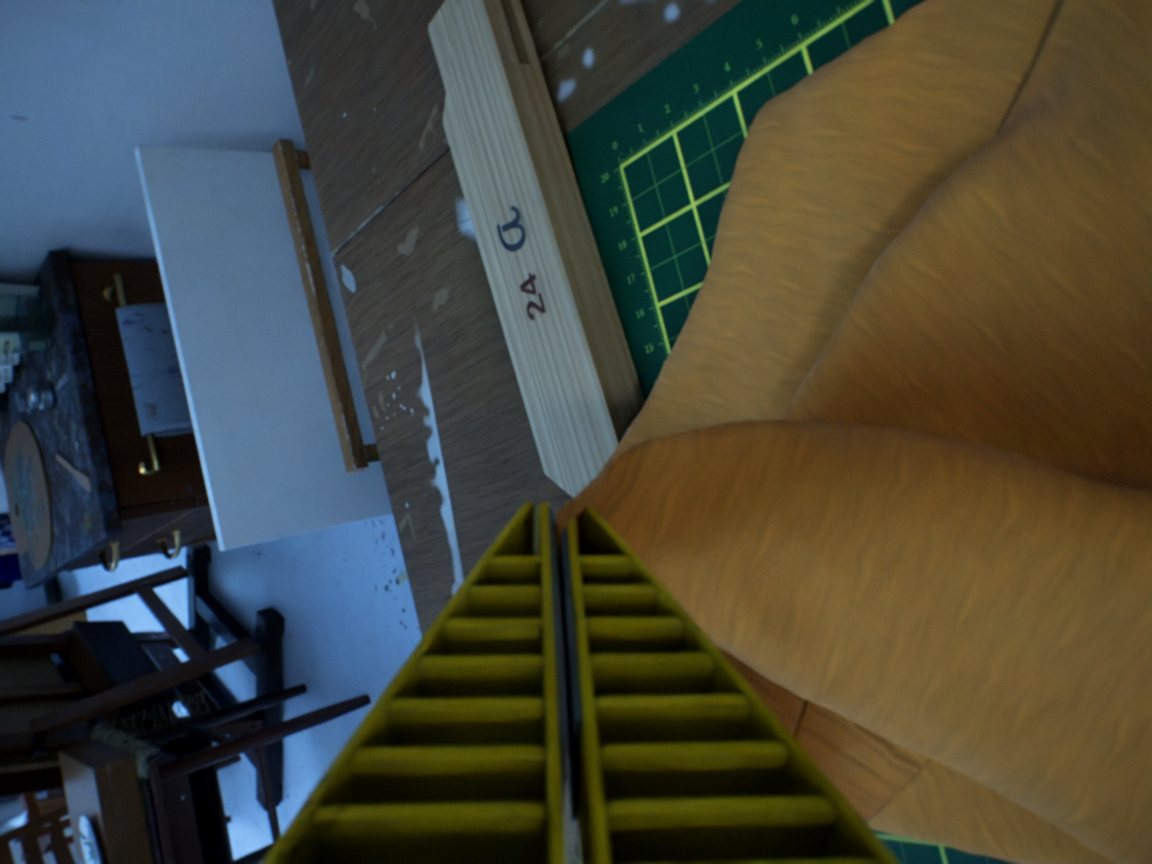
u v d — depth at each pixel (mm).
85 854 2079
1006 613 171
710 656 124
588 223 318
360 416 1136
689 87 278
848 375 222
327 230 468
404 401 432
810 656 177
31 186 1128
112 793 1997
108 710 2447
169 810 2033
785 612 175
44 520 1526
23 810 3684
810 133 232
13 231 1231
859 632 176
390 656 2282
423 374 417
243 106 1074
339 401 1026
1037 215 186
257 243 1109
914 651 176
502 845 100
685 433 176
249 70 1005
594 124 311
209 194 1087
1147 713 176
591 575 148
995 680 177
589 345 301
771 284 248
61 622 4618
